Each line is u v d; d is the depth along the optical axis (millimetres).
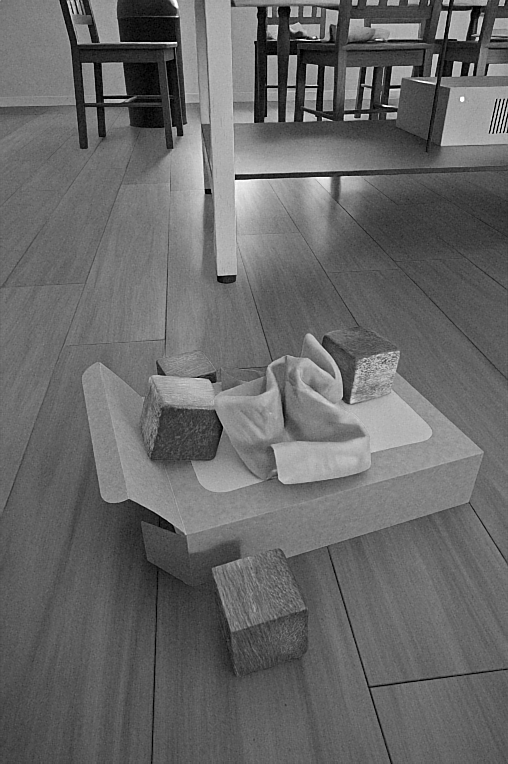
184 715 462
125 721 458
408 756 434
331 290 1217
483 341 1013
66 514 656
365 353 664
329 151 1383
